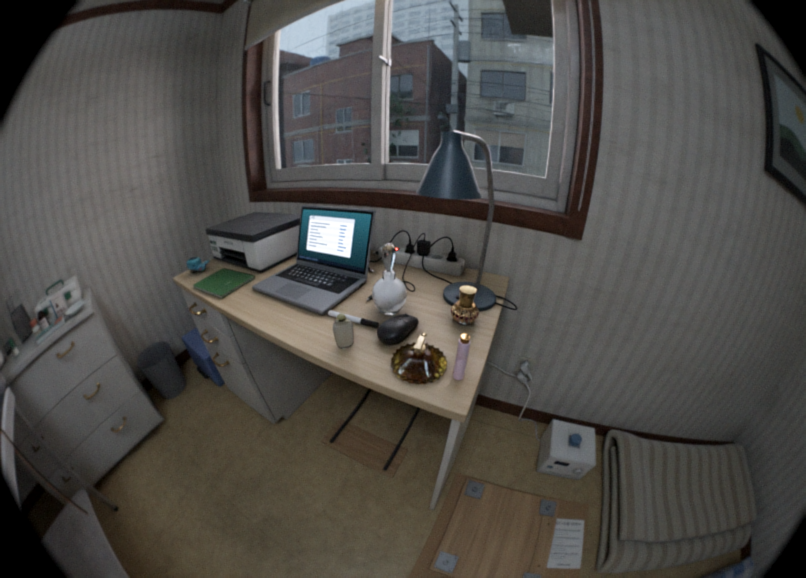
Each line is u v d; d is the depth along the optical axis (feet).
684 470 2.007
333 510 2.492
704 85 0.935
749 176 1.039
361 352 1.719
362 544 2.148
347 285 2.426
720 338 1.871
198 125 3.381
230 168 4.056
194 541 1.590
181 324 4.197
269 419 3.326
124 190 2.482
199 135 3.496
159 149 2.848
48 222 1.169
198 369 4.091
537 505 2.384
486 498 2.551
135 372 3.190
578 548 1.846
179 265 3.958
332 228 2.623
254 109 3.388
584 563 1.653
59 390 1.112
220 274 2.648
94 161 1.725
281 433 3.385
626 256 2.214
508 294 3.017
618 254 2.249
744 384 1.744
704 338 2.008
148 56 1.664
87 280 2.136
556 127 2.314
